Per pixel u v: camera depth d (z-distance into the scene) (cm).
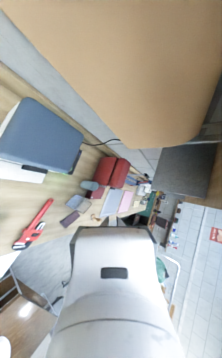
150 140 22.0
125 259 7.7
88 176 57.4
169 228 295.7
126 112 15.4
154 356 5.1
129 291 7.3
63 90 25.7
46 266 149.4
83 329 5.8
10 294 104.3
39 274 143.1
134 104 13.7
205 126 26.9
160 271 135.9
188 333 222.1
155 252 13.5
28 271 129.9
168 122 15.8
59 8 7.1
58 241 156.9
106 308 6.5
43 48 9.6
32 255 129.6
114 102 14.0
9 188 31.6
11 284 103.1
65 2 6.8
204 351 205.5
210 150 32.7
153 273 7.6
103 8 6.8
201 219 266.9
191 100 12.4
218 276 225.0
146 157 60.7
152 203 281.8
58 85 24.6
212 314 214.0
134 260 7.7
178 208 281.5
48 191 41.4
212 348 201.9
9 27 16.1
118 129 20.3
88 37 8.3
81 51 9.2
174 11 6.5
